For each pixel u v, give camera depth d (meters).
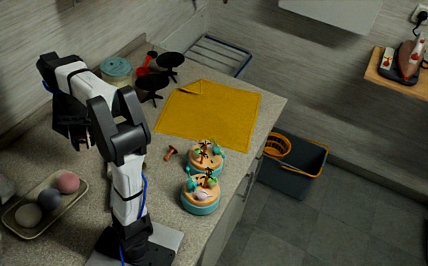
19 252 0.974
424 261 2.158
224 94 1.534
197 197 1.078
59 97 0.919
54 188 1.114
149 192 1.151
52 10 1.175
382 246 2.190
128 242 0.928
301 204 2.323
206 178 1.076
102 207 1.095
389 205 2.410
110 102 0.744
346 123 2.375
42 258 0.970
